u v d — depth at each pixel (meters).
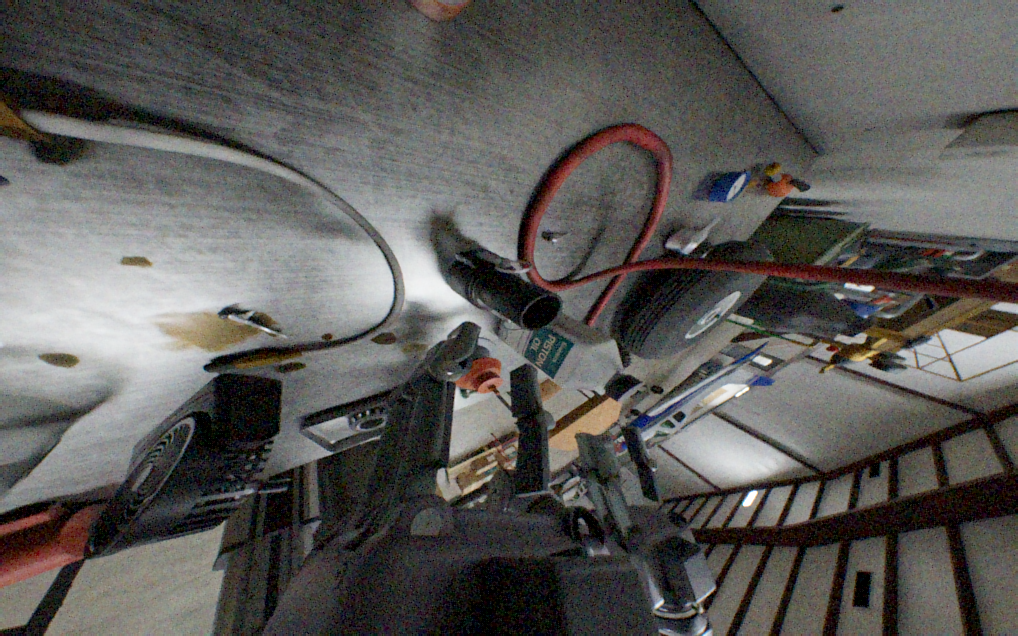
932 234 2.201
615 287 0.461
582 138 0.242
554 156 0.240
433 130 0.181
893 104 0.324
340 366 0.288
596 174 0.280
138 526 0.148
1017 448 6.373
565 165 0.240
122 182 0.131
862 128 0.399
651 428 8.105
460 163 0.204
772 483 12.830
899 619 5.128
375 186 0.187
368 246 0.213
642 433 8.021
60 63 0.104
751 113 0.337
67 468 0.217
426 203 0.212
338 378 0.299
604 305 0.488
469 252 0.260
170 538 0.169
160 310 0.175
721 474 15.049
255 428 0.200
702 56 0.245
